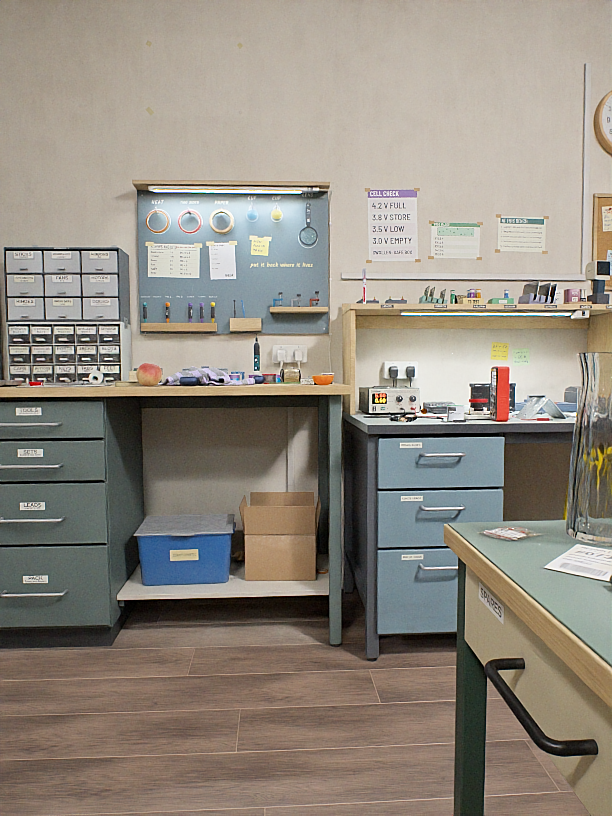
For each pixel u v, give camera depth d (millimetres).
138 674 1846
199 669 1877
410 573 1889
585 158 2501
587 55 2488
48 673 1851
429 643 2049
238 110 2421
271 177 2447
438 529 1884
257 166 2441
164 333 2448
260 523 2144
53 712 1636
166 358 2474
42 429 1905
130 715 1623
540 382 2573
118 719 1604
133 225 2429
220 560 2132
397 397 2228
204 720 1599
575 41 2481
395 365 2489
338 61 2431
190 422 2498
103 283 2279
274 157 2443
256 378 2171
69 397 1923
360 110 2449
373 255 2493
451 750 1464
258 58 2411
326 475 2466
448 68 2458
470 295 2320
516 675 541
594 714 408
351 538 2490
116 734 1536
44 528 1927
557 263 2541
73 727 1566
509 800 1288
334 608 2012
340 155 2457
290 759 1435
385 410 2239
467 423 1861
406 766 1406
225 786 1340
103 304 2284
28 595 1898
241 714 1627
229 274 2447
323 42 2422
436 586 1897
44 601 1944
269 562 2164
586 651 393
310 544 2160
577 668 404
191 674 1846
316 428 2530
